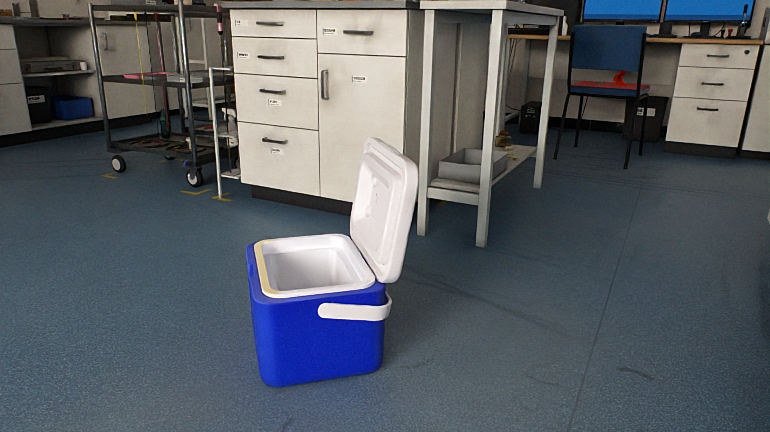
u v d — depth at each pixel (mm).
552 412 1205
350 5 2040
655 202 2695
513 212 2513
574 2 4189
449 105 2502
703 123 3600
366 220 1461
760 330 1552
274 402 1222
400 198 1208
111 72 4154
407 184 1192
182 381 1288
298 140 2359
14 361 1353
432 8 1932
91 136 4020
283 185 2463
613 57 3265
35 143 3760
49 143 3767
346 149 2258
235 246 2076
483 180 2030
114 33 4125
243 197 2664
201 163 2752
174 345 1432
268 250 1502
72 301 1648
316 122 2291
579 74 4476
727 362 1399
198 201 2593
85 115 4139
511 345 1458
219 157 2857
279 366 1233
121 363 1353
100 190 2737
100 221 2312
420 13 2082
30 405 1200
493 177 2211
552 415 1196
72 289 1722
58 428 1133
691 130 3643
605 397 1257
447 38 2356
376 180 1473
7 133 3569
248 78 2394
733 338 1509
